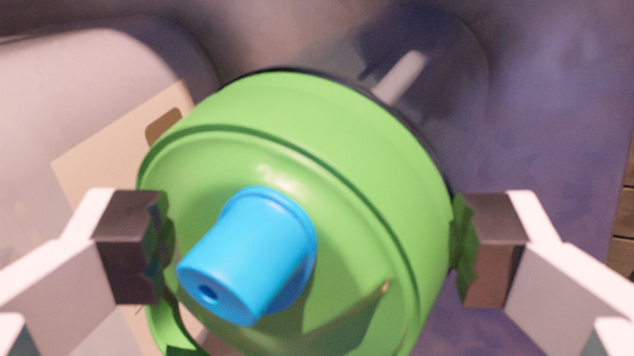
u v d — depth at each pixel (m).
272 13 0.218
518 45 0.181
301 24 0.215
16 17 0.291
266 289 0.082
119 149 0.189
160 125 0.209
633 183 1.018
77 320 0.091
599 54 0.172
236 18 0.227
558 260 0.085
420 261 0.096
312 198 0.092
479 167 0.212
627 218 1.059
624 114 0.178
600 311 0.079
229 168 0.096
